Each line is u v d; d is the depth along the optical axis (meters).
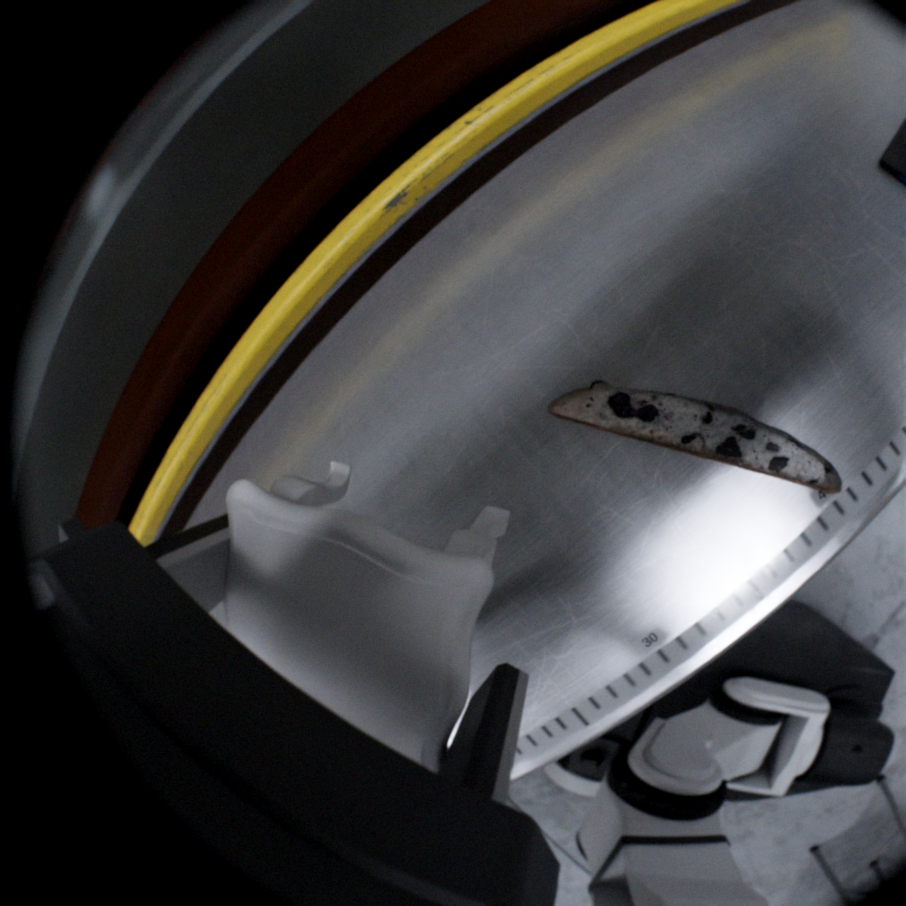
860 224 0.203
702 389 0.217
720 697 0.742
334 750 0.059
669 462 0.217
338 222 0.290
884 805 0.824
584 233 0.240
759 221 0.218
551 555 0.226
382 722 0.103
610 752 0.850
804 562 0.197
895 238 0.198
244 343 0.226
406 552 0.100
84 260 1.016
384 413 0.257
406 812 0.055
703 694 0.862
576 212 0.242
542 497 0.230
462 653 0.102
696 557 0.210
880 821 0.814
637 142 0.239
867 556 0.957
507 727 0.102
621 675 0.211
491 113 0.205
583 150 0.246
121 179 0.932
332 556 0.098
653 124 0.238
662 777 0.421
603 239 0.237
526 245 0.247
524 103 0.208
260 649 0.102
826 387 0.203
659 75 0.241
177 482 0.247
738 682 0.743
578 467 0.227
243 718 0.053
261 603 0.100
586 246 0.239
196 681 0.052
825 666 0.805
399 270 0.266
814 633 0.822
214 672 0.056
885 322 0.197
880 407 0.195
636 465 0.221
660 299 0.226
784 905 0.829
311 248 0.293
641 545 0.216
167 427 0.317
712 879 0.287
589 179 0.243
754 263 0.216
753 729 0.650
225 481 0.287
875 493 0.191
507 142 0.260
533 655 0.223
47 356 1.093
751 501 0.206
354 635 0.100
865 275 0.201
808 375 0.205
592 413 0.213
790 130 0.217
